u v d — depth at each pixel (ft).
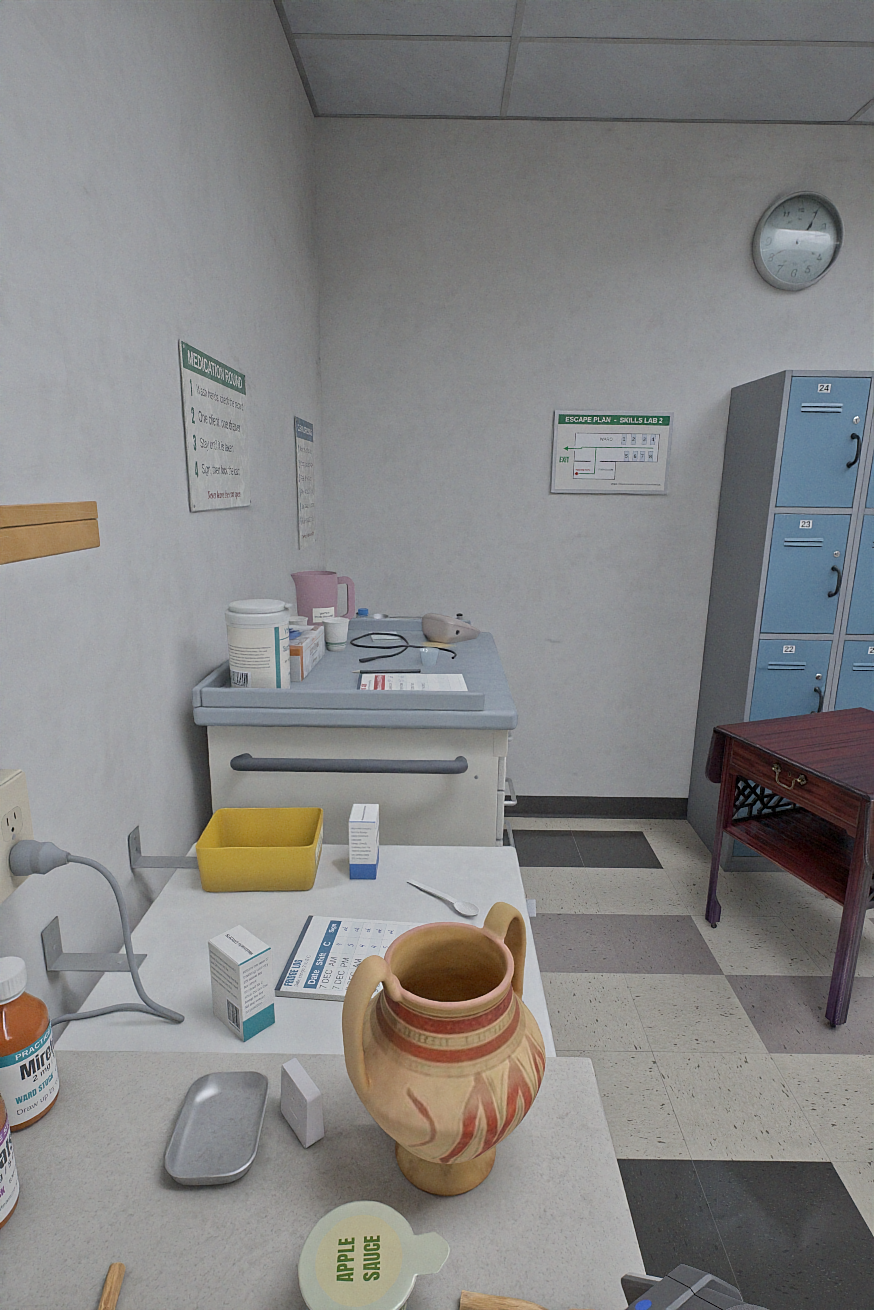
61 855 2.389
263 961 2.487
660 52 6.933
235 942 2.532
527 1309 1.507
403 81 7.493
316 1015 2.619
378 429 9.065
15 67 2.558
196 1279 1.582
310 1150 1.892
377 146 8.306
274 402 6.512
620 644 9.731
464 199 8.436
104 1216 1.715
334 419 9.037
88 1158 1.861
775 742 6.779
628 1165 5.046
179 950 2.970
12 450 2.573
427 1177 1.800
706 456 9.133
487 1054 1.646
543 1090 2.090
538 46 6.866
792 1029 6.339
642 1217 4.688
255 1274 1.594
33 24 2.665
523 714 9.977
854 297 8.679
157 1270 1.599
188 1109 1.978
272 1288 1.567
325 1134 1.939
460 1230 1.695
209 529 4.752
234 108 5.173
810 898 8.373
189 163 4.290
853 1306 4.195
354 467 9.178
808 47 6.821
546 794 10.268
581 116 8.154
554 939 7.549
